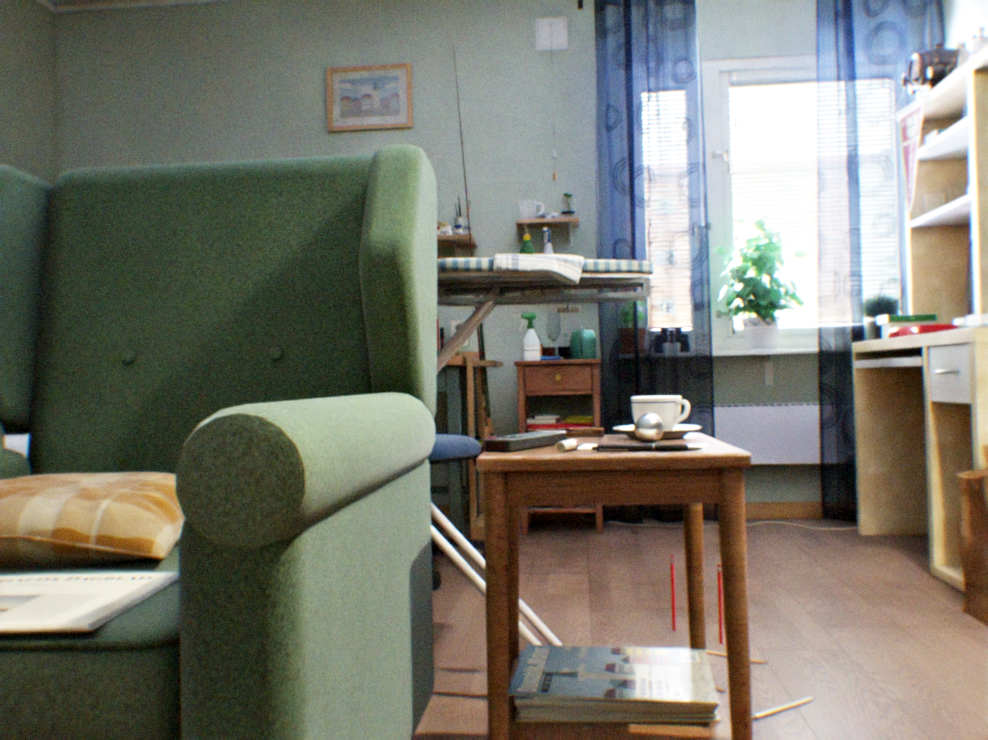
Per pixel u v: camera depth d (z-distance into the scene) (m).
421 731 1.556
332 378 1.290
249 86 3.989
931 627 2.111
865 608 2.292
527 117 3.858
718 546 3.158
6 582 0.853
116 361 1.330
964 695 1.669
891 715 1.580
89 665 0.681
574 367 3.473
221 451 0.641
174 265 1.348
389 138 3.919
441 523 1.808
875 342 3.078
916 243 3.295
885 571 2.707
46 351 1.348
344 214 1.334
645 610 2.321
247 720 0.641
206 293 1.334
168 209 1.366
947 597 2.384
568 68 3.843
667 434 1.271
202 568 0.647
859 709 1.611
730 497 1.049
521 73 3.864
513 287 1.787
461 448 2.762
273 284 1.326
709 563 2.878
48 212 1.401
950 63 3.102
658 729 1.098
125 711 0.676
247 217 1.350
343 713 0.765
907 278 3.327
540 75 3.855
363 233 1.165
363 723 0.832
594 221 3.821
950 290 3.280
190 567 0.651
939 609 2.267
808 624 2.159
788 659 1.900
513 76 3.867
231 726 0.642
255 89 3.986
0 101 3.686
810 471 3.711
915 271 3.294
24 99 3.847
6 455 1.266
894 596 2.407
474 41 3.888
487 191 3.871
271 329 1.313
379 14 3.933
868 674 1.795
